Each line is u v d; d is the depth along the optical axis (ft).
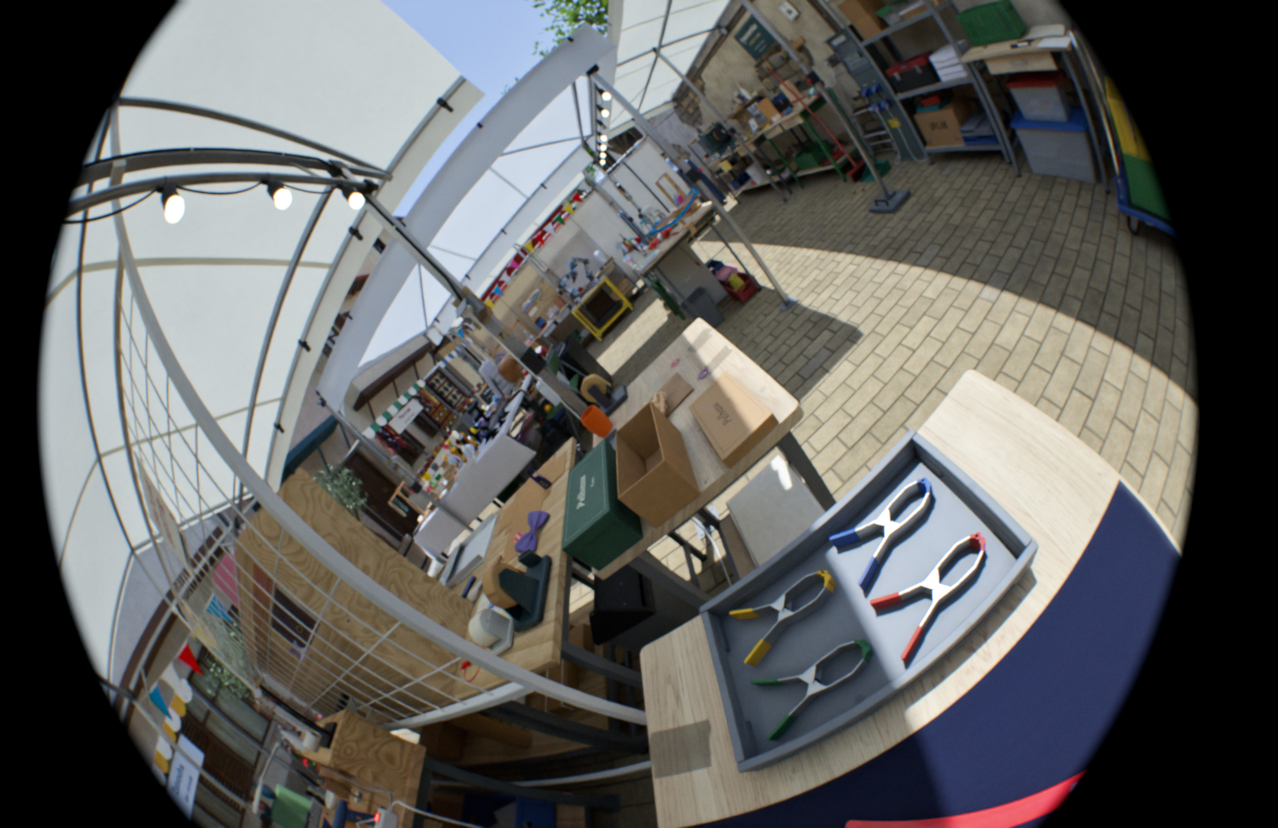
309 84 1.863
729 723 0.818
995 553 0.573
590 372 11.430
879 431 3.547
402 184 4.126
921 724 0.473
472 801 2.531
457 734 4.108
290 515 0.964
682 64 11.724
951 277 3.594
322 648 1.818
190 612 1.724
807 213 9.206
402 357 29.030
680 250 9.273
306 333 4.728
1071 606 0.255
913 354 3.664
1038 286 2.101
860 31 3.830
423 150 3.946
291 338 4.560
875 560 0.885
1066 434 0.495
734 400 1.884
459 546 4.120
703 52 10.741
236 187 1.928
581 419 3.142
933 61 2.905
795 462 1.879
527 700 3.949
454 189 5.507
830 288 6.093
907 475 1.006
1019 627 0.395
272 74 1.342
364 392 22.513
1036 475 0.568
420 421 28.271
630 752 2.833
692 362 2.773
